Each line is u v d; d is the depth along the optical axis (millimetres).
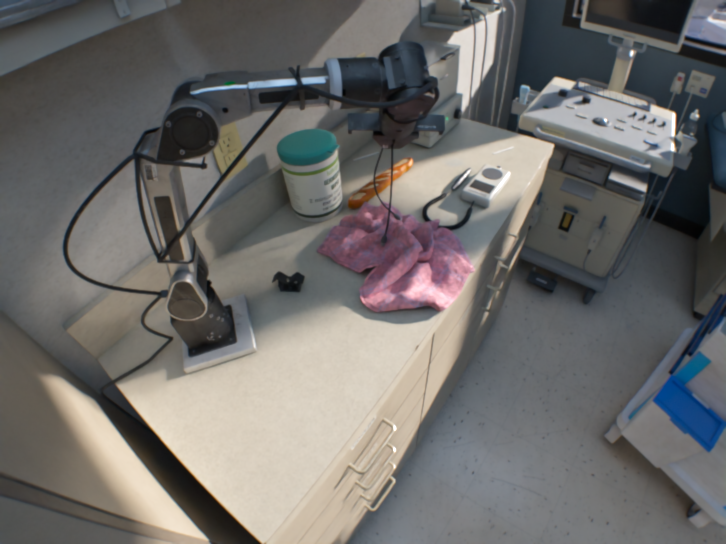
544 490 1194
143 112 576
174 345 671
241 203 817
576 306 1722
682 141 1082
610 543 1032
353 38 906
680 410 843
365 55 971
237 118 392
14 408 287
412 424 971
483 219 848
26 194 473
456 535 1129
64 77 453
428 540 1128
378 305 688
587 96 1346
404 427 893
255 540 720
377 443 725
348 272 766
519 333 1652
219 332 635
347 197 939
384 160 1045
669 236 1992
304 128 908
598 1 1187
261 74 396
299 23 753
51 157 484
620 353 1526
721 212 1328
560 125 1227
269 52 728
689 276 1774
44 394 396
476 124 1165
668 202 1969
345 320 686
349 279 753
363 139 1093
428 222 779
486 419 1401
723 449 826
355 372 614
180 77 602
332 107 418
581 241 1558
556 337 1619
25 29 332
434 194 923
